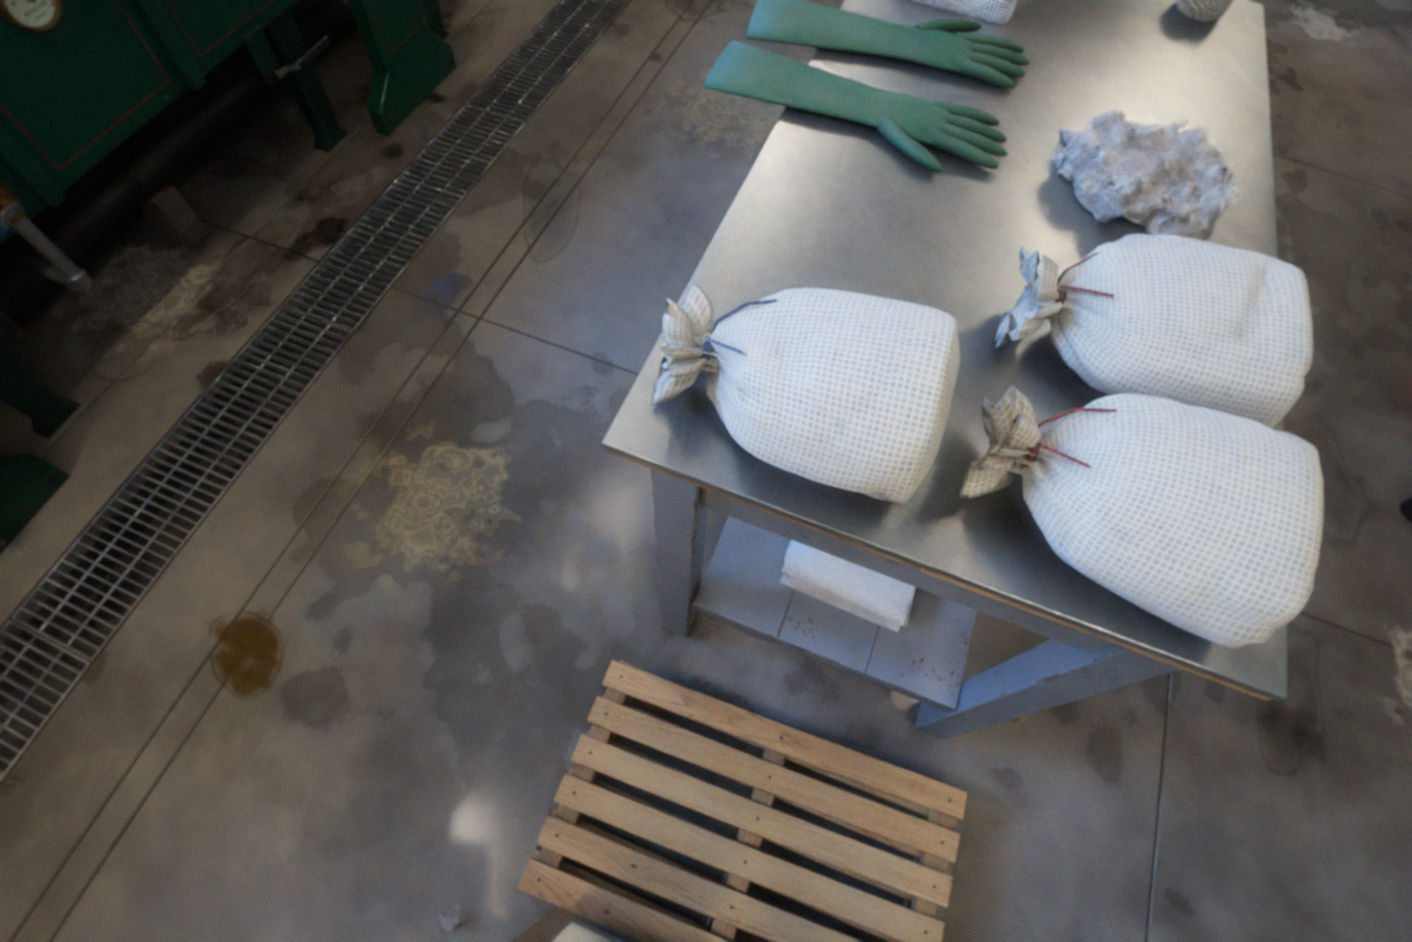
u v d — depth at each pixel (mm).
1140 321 683
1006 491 698
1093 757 1370
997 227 877
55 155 1379
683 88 2326
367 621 1440
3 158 1287
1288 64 2585
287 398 1690
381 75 2060
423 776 1306
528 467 1626
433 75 2242
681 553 1012
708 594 1252
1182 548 559
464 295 1863
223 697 1355
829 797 1237
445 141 2176
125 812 1250
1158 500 567
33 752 1289
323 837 1249
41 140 1345
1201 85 1051
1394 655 1491
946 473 705
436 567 1502
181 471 1601
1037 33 1096
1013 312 754
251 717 1340
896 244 855
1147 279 697
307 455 1617
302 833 1250
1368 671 1472
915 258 845
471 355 1770
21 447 1595
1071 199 909
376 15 1930
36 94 1308
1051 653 901
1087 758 1368
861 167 920
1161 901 1252
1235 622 563
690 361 675
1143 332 678
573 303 1864
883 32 1036
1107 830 1307
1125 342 685
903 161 930
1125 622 638
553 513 1573
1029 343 790
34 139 1333
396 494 1579
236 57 1949
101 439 1614
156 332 1767
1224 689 1443
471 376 1740
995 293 824
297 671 1386
